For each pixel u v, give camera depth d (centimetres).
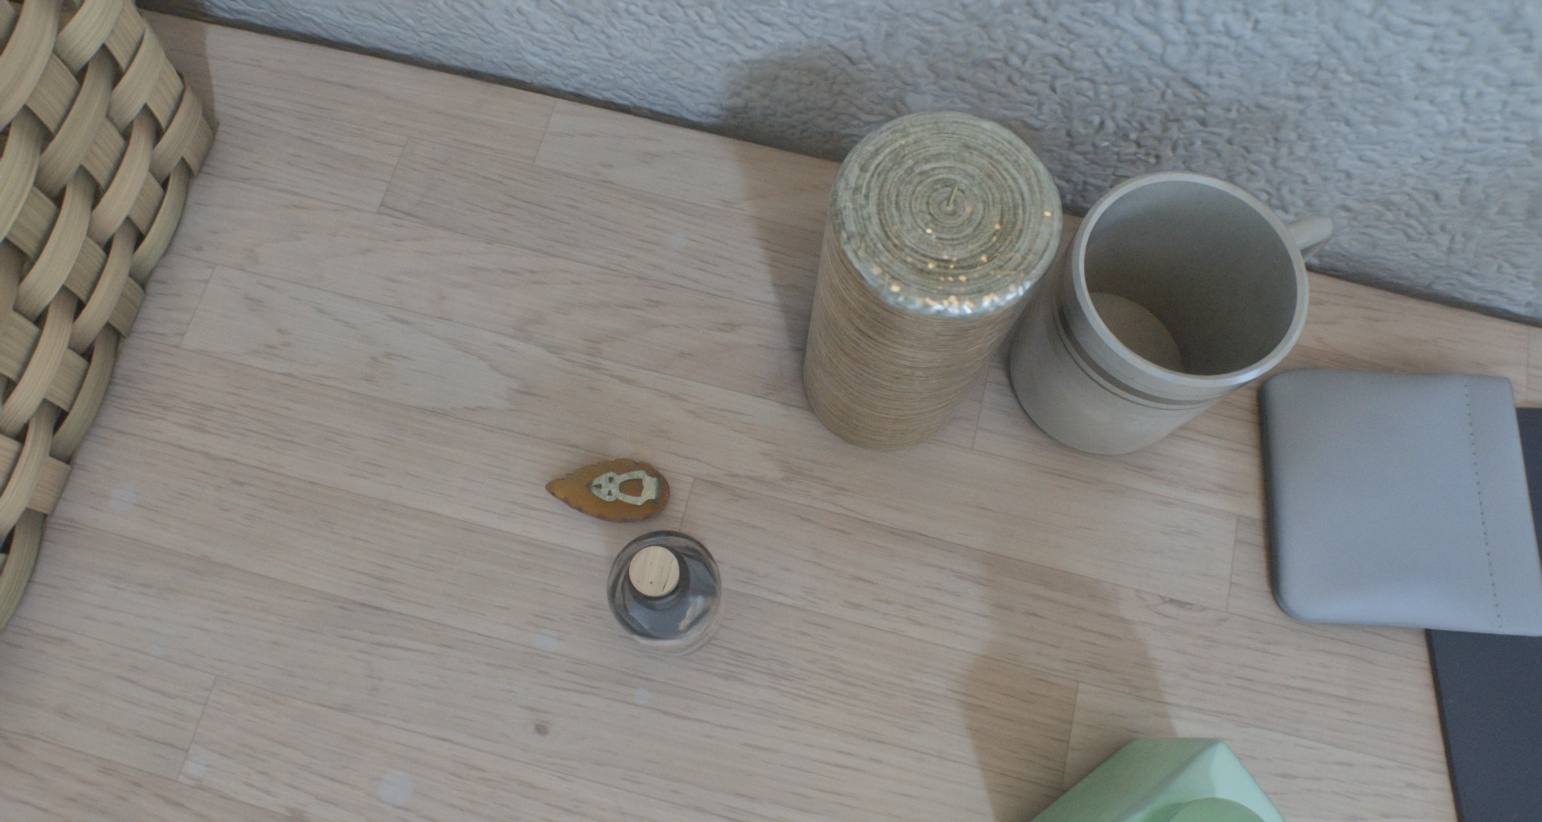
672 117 49.1
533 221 45.0
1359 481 40.1
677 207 45.2
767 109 46.5
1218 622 39.9
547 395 42.5
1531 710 38.6
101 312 40.0
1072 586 40.3
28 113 33.9
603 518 40.1
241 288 43.9
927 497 41.3
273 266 44.2
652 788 37.9
